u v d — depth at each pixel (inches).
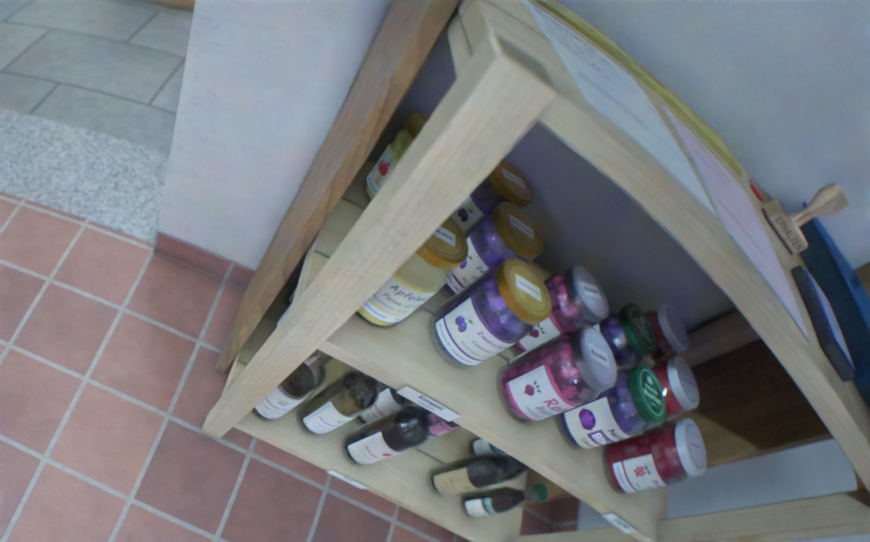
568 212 16.54
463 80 6.97
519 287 13.09
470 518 29.08
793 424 7.66
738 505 13.53
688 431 11.20
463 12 7.47
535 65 5.52
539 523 33.09
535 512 33.46
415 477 30.22
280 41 18.46
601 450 16.37
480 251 15.84
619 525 15.59
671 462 11.81
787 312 3.99
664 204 5.10
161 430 36.24
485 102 6.47
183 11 59.03
